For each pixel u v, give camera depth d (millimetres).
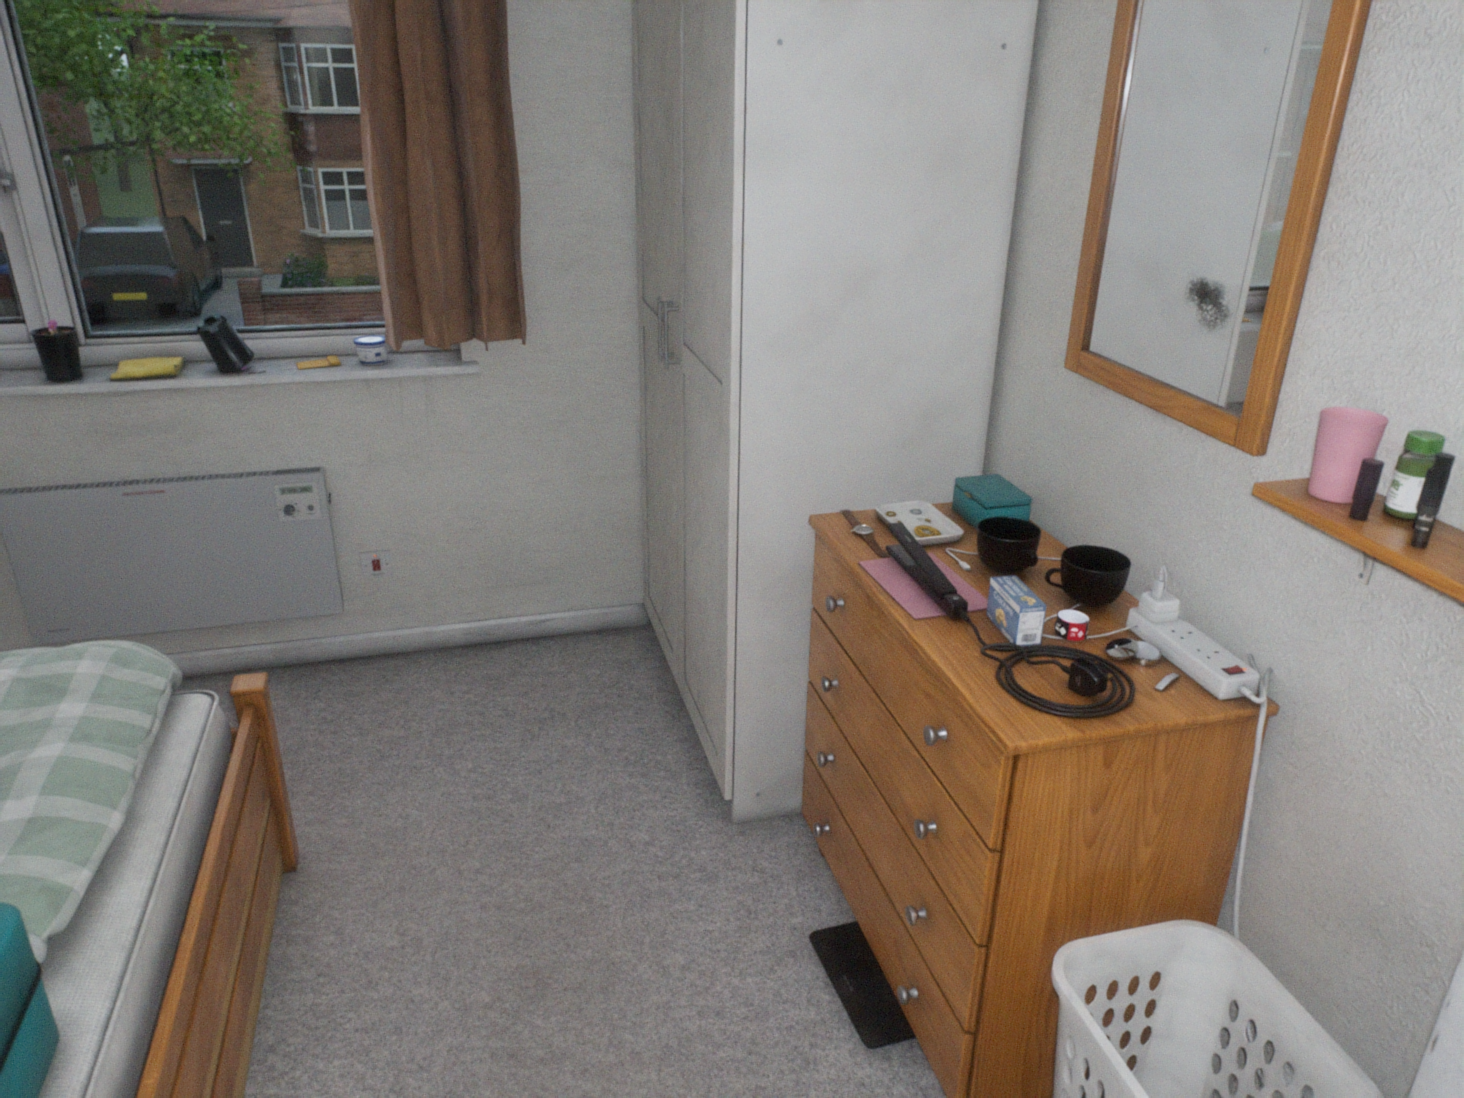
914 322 2183
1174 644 1636
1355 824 1469
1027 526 1957
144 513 2881
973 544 2051
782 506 2273
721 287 2156
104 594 2939
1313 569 1498
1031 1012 1692
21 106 2663
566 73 2804
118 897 1625
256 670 3207
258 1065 1952
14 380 2772
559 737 2907
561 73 2801
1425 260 1287
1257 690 1563
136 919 1597
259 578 3031
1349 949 1501
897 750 1850
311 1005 2075
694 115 2241
